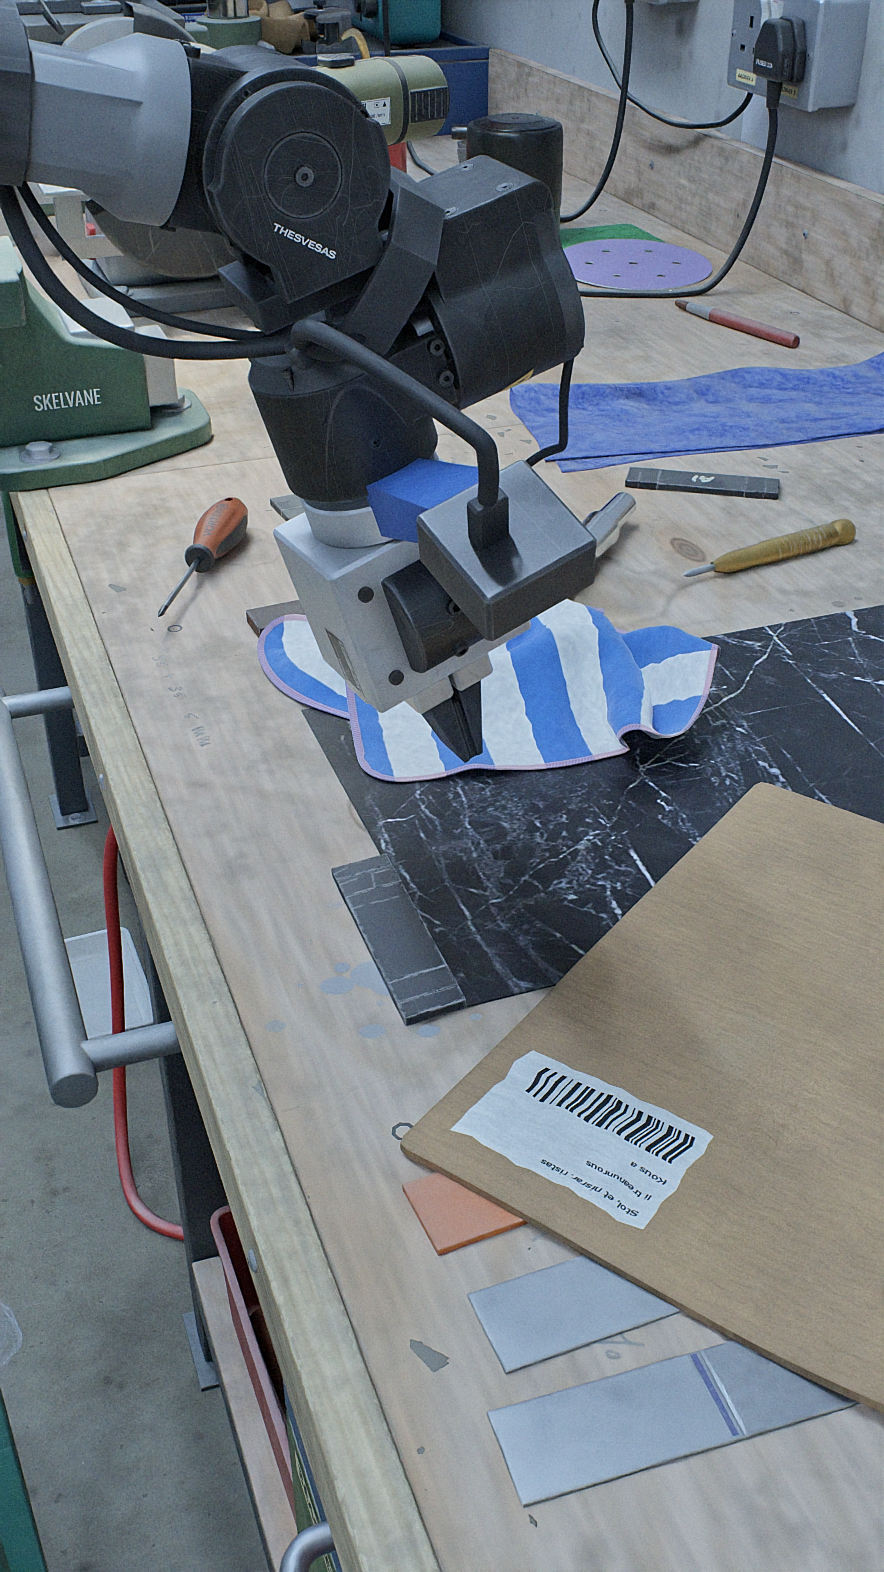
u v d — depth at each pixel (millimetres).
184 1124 1310
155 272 1344
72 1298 1557
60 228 1252
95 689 794
